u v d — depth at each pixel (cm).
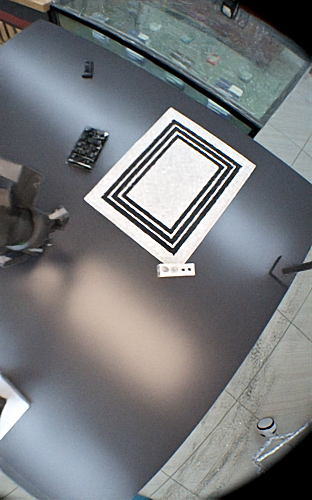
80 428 51.8
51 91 74.9
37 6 86.6
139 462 49.7
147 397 53.4
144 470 49.2
